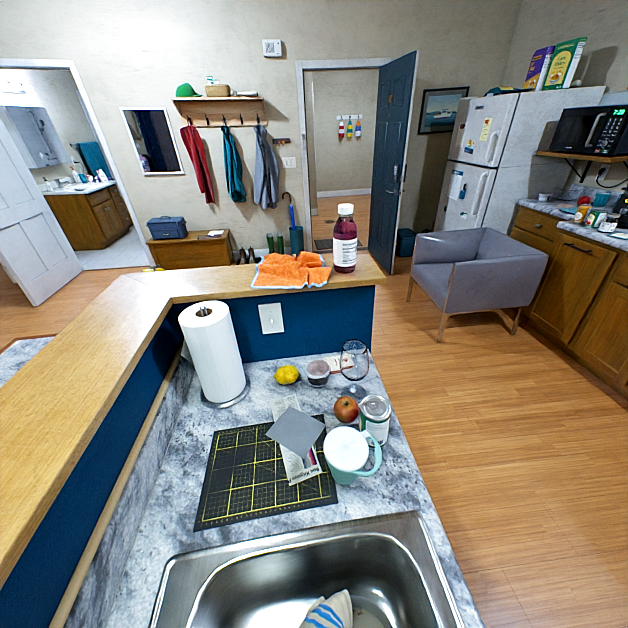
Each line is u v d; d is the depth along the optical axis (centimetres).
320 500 64.8
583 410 189.7
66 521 47.7
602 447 169.8
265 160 337.0
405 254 397.8
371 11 298.8
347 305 95.3
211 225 381.4
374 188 371.8
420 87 335.8
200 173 338.6
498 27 319.8
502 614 116.7
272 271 91.1
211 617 56.6
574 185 267.8
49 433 47.0
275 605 63.9
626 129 194.2
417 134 358.2
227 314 76.7
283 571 61.5
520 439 173.7
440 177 389.3
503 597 120.4
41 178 417.3
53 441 45.8
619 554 131.4
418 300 303.9
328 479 68.3
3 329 286.5
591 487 152.8
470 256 266.2
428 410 190.6
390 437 76.7
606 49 240.0
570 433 176.8
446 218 331.7
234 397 87.4
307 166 359.0
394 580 63.4
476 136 273.1
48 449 44.8
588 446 170.3
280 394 89.6
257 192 355.8
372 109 651.0
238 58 302.6
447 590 53.0
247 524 62.0
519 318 244.2
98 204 447.1
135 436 66.9
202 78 306.8
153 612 52.2
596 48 246.8
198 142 326.0
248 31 293.9
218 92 299.7
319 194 725.0
